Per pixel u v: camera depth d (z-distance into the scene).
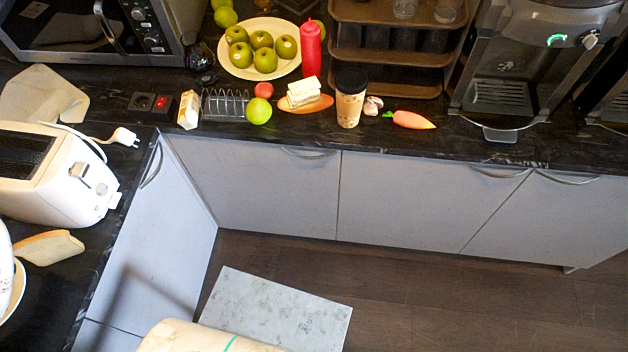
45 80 1.140
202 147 1.139
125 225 0.973
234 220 1.602
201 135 1.063
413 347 1.575
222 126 1.050
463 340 1.587
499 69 1.045
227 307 0.885
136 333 1.082
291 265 1.751
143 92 1.115
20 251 0.783
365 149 1.025
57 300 0.824
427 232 1.470
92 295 0.851
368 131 1.036
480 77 1.068
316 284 1.707
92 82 1.136
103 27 0.975
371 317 1.635
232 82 1.131
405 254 1.771
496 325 1.614
